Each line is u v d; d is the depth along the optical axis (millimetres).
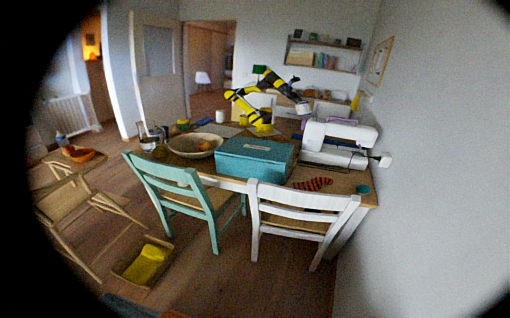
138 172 830
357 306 598
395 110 917
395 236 575
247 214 1515
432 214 432
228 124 1473
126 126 2219
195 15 2270
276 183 861
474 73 372
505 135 272
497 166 278
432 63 594
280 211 806
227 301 851
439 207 415
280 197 718
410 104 746
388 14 1416
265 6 2115
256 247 1047
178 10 2232
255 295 914
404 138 740
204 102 4568
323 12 2072
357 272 757
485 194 290
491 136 306
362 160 1016
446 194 405
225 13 2222
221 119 1461
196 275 965
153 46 2072
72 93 1957
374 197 851
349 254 965
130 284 795
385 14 1548
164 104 2668
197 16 2277
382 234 675
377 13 1967
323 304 902
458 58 439
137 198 1448
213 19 2301
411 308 336
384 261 575
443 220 383
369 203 808
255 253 1079
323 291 983
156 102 2488
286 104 2490
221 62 6284
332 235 903
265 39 2387
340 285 894
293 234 961
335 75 2537
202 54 5107
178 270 968
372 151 1163
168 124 2887
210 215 936
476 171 329
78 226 1029
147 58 2063
